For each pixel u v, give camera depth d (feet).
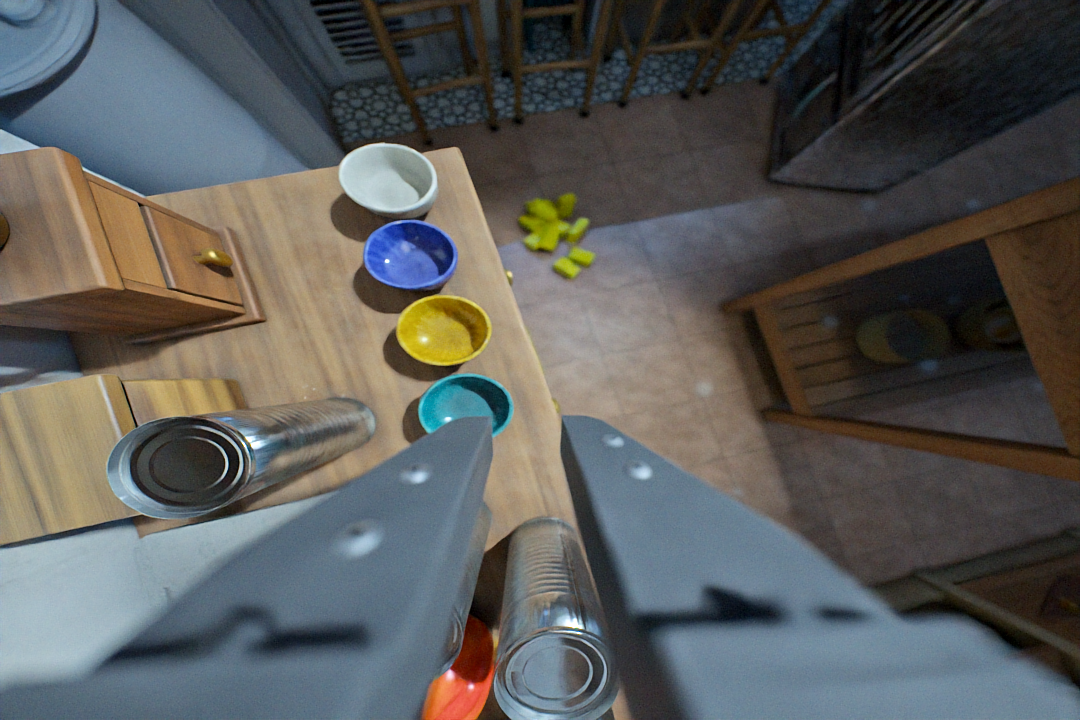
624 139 3.903
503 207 3.785
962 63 2.396
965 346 3.344
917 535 3.926
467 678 0.621
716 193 3.945
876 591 3.792
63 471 0.510
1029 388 4.091
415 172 0.784
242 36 2.111
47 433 0.511
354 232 0.829
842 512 3.881
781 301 3.246
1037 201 1.481
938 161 3.377
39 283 0.491
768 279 3.942
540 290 3.772
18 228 0.493
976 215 1.674
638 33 3.827
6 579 0.589
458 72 3.816
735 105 4.006
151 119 1.609
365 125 3.727
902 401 3.280
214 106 1.828
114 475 0.437
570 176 3.847
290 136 2.880
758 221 3.963
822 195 4.027
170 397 0.634
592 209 3.847
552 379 3.740
